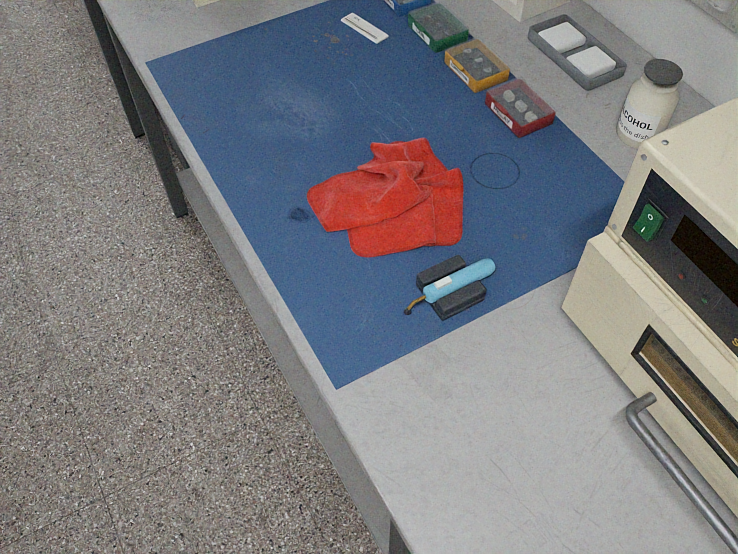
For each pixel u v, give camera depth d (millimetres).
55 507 1589
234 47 1105
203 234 2043
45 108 2368
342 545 1537
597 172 943
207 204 1924
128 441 1680
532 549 666
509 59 1084
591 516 683
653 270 663
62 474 1634
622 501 691
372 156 963
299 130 994
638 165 622
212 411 1724
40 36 2601
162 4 1179
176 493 1607
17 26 2641
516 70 1068
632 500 691
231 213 910
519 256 863
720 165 588
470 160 957
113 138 2278
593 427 736
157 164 1892
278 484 1617
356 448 726
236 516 1576
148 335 1850
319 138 985
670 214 610
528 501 692
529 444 726
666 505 688
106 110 2356
